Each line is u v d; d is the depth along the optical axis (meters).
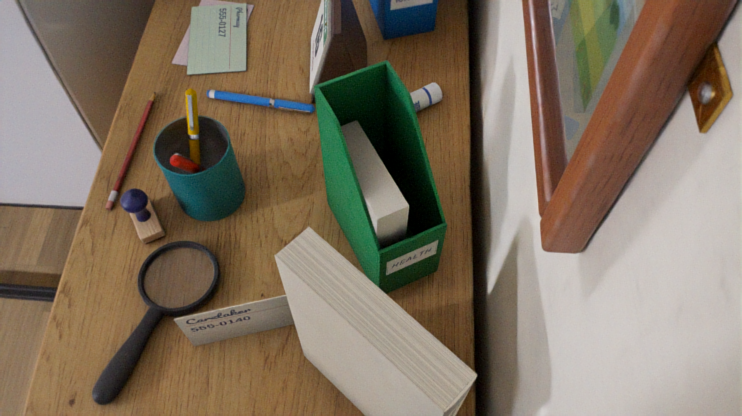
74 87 0.900
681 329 0.231
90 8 0.929
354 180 0.546
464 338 0.642
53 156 1.030
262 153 0.753
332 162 0.602
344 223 0.671
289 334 0.641
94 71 0.959
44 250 1.958
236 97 0.783
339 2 0.716
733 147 0.201
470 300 0.663
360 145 0.583
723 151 0.208
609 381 0.302
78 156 1.027
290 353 0.631
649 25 0.216
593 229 0.328
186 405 0.604
